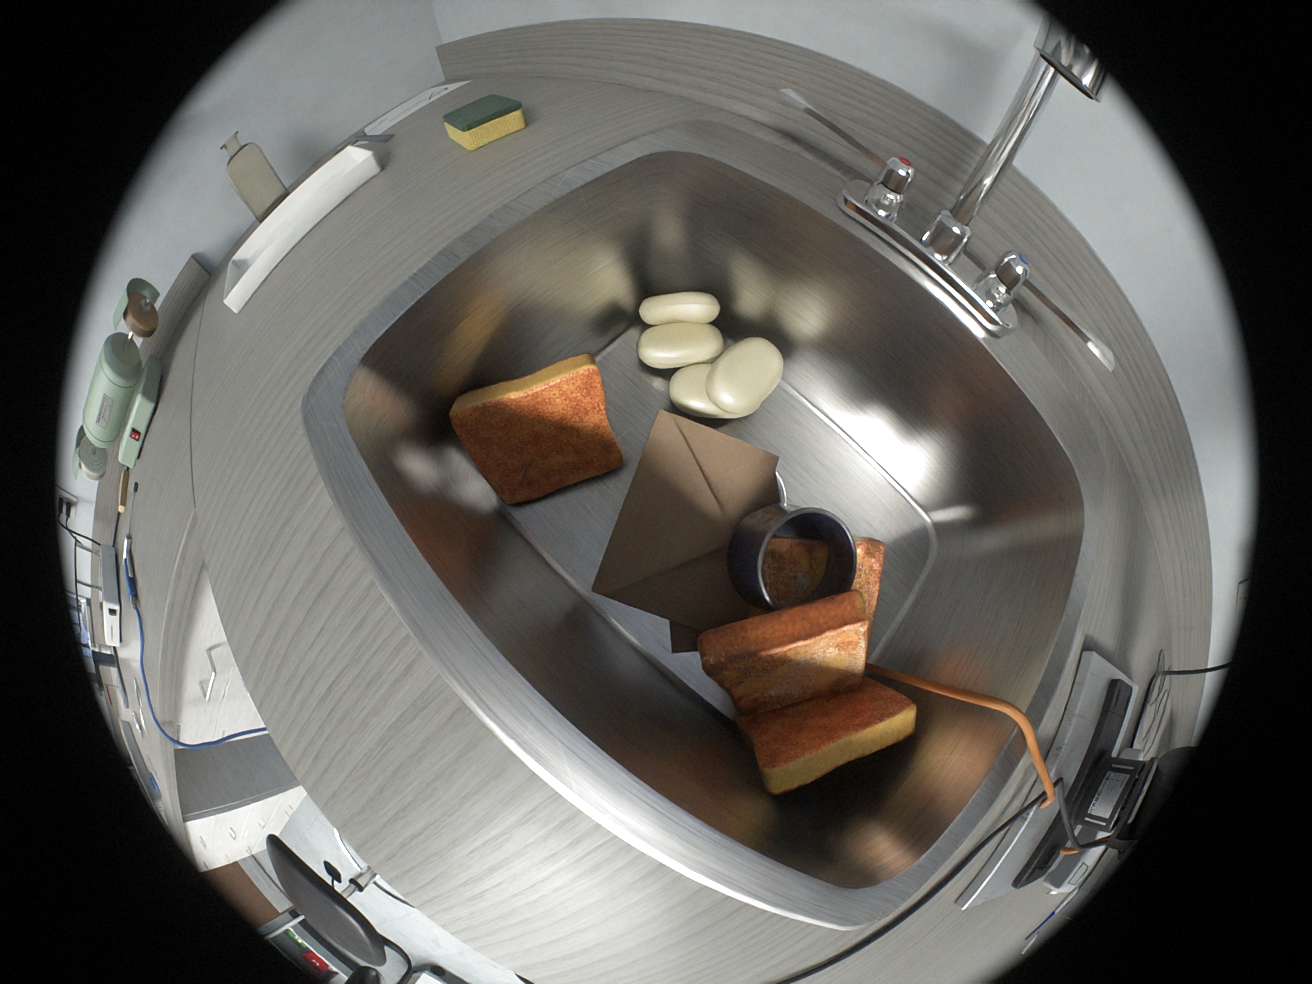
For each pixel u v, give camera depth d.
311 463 0.151
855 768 0.204
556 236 0.230
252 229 0.273
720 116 0.253
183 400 0.173
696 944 0.082
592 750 0.119
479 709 0.121
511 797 0.112
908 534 0.333
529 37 0.248
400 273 0.189
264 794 0.367
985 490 0.251
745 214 0.250
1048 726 0.106
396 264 0.192
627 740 0.142
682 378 0.343
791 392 0.374
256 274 0.194
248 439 0.156
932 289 0.187
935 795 0.124
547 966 0.070
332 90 0.216
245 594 0.127
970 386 0.207
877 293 0.221
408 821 0.101
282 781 0.485
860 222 0.202
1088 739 0.083
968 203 0.133
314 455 0.150
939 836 0.095
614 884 0.098
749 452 0.320
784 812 0.164
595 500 0.342
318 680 0.119
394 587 0.134
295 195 0.235
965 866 0.077
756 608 0.286
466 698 0.122
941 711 0.178
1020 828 0.074
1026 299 0.188
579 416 0.284
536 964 0.070
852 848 0.128
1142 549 0.133
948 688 0.162
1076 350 0.167
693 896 0.096
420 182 0.227
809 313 0.285
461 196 0.212
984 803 0.096
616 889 0.097
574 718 0.128
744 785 0.175
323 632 0.127
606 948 0.080
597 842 0.106
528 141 0.237
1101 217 0.075
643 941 0.084
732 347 0.324
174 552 0.126
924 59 0.099
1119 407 0.144
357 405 0.173
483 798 0.110
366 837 0.092
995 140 0.085
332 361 0.168
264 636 0.122
